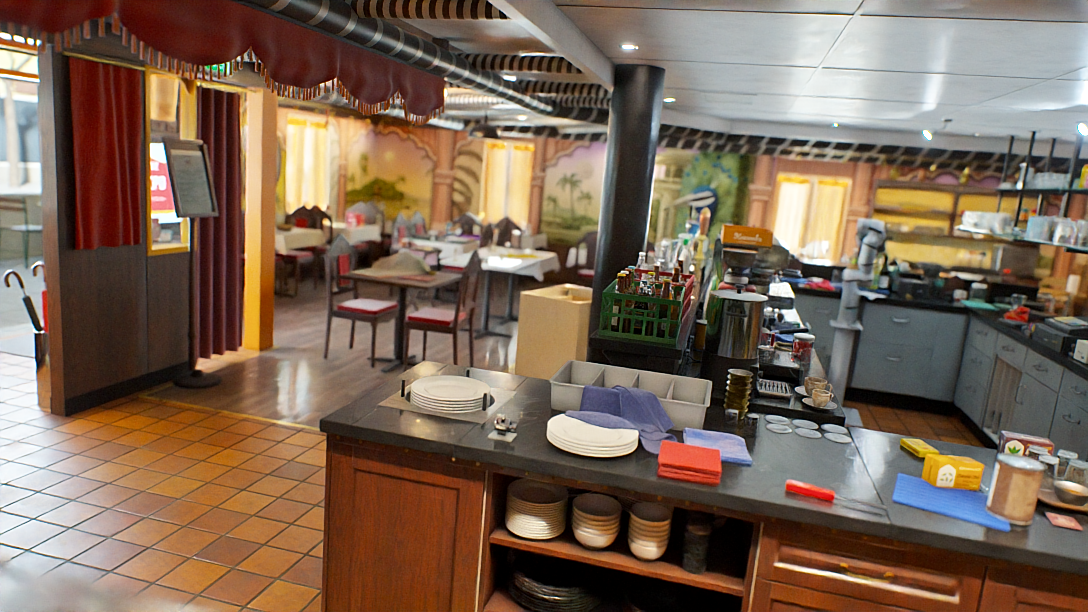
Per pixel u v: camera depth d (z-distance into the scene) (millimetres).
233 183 5579
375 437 2157
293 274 9693
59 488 3499
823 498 1934
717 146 9875
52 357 4318
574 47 3194
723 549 2238
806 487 1950
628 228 4281
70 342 4337
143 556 2995
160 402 4743
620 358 2827
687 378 2639
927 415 5939
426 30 3628
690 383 2638
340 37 2842
